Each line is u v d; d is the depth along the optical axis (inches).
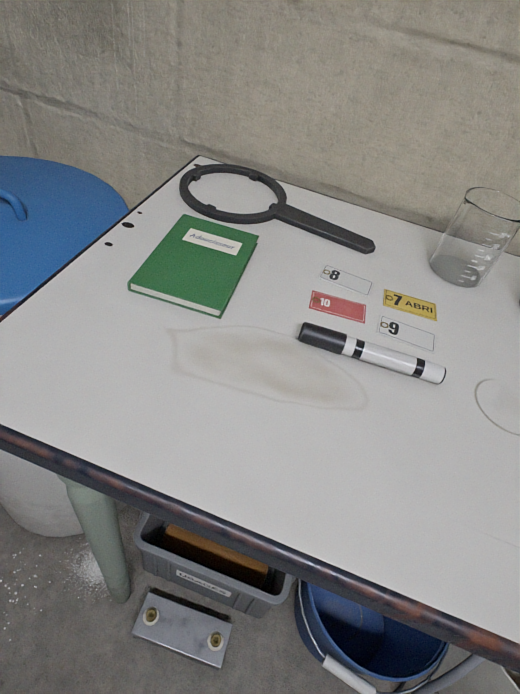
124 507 40.55
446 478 12.62
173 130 25.08
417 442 13.35
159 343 14.45
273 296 17.18
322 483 11.86
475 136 20.25
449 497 12.20
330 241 20.80
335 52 19.92
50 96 26.29
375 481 12.17
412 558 10.83
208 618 33.98
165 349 14.31
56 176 24.99
